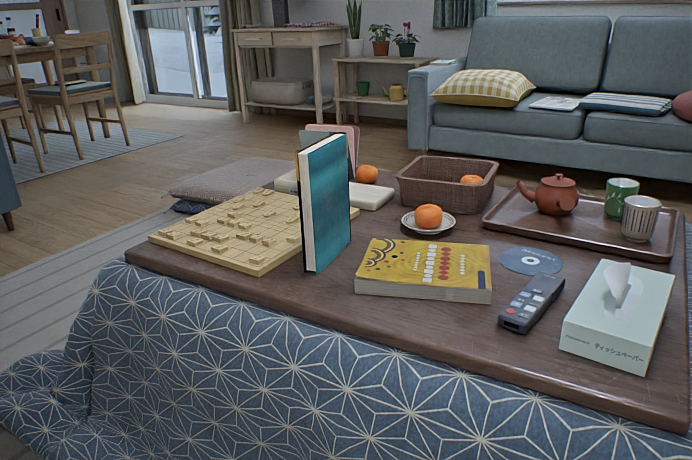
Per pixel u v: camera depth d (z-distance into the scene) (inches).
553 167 113.08
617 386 26.06
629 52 100.83
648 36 99.22
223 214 48.48
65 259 78.40
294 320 34.91
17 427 41.87
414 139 111.68
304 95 158.11
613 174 107.39
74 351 43.35
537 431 25.81
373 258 38.11
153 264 41.54
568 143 95.31
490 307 33.35
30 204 102.72
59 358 49.00
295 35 144.29
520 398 27.17
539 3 121.82
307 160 34.96
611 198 44.32
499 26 114.68
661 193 96.19
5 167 86.09
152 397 40.86
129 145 144.58
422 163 55.83
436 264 36.95
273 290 36.32
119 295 41.78
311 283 37.06
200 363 36.80
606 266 33.76
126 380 42.49
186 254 42.14
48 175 121.28
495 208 47.19
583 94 109.80
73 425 43.52
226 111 188.47
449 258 37.76
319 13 156.20
